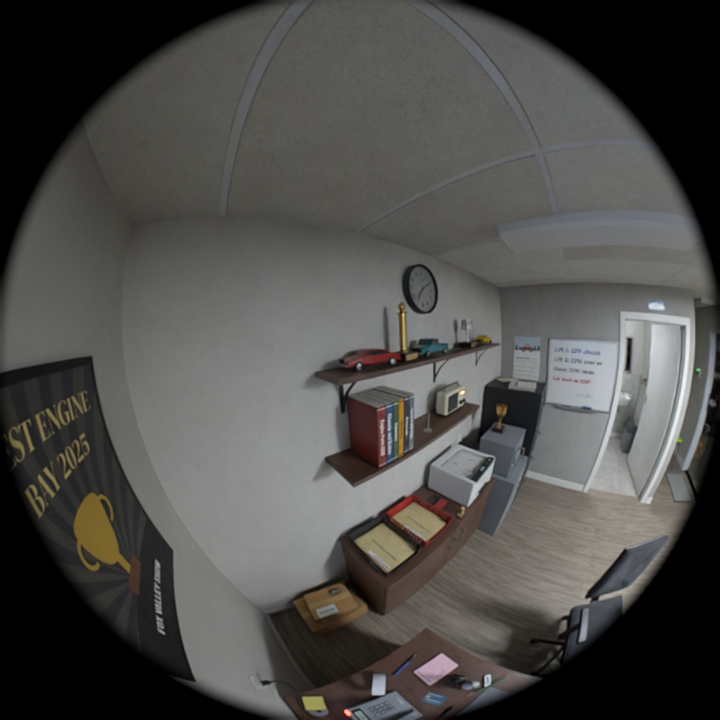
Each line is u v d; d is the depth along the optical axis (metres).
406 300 1.130
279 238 0.710
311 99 0.189
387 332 1.068
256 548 0.691
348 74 0.133
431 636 0.293
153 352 0.481
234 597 0.472
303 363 0.820
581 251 0.675
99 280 0.234
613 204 0.204
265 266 0.695
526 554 0.897
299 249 0.765
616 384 1.006
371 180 0.507
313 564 0.885
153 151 0.148
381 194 0.588
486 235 0.842
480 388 1.871
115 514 0.147
